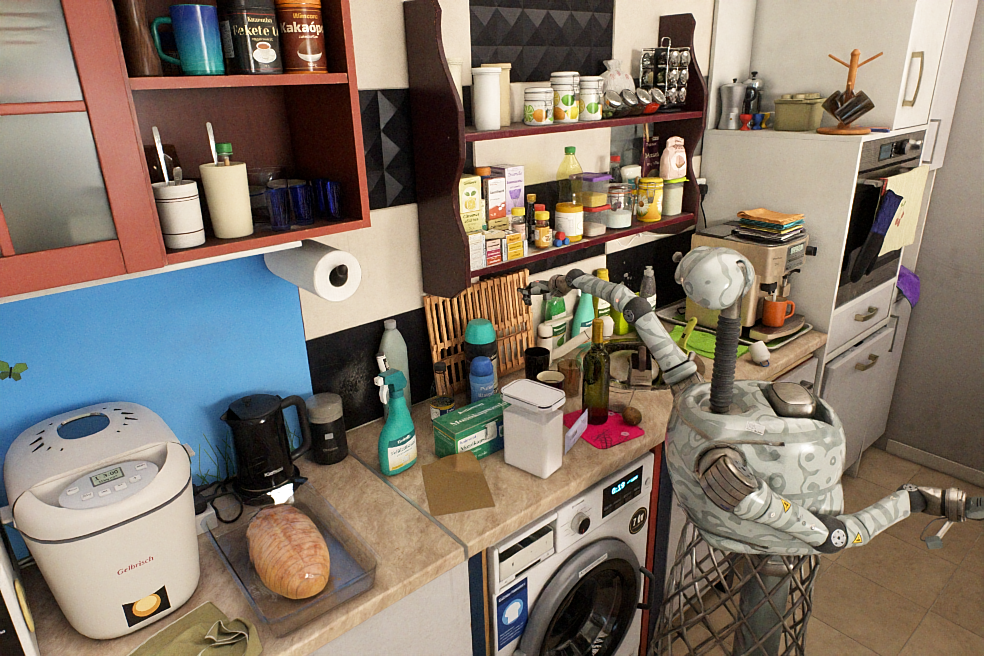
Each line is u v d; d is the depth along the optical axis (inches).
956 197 109.70
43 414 51.53
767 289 89.89
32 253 37.64
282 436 59.39
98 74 37.47
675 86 88.02
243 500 59.21
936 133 100.02
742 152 96.70
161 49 42.88
